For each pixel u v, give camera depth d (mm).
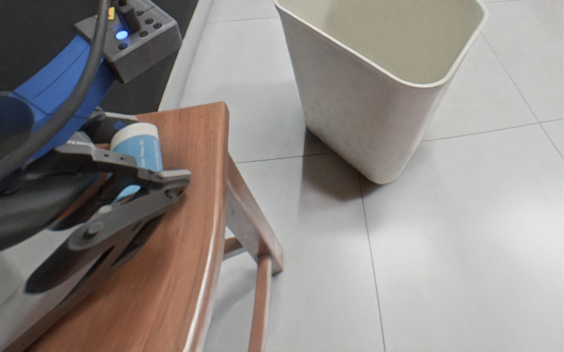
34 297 136
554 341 625
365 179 794
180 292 199
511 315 627
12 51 470
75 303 156
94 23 168
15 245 145
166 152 261
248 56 1121
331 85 620
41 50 499
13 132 140
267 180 787
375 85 506
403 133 558
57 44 520
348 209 735
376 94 519
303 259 654
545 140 873
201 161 256
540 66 1098
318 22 801
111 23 170
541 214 733
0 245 142
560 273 674
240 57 1116
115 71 158
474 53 1147
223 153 267
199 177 246
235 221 394
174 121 285
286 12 569
